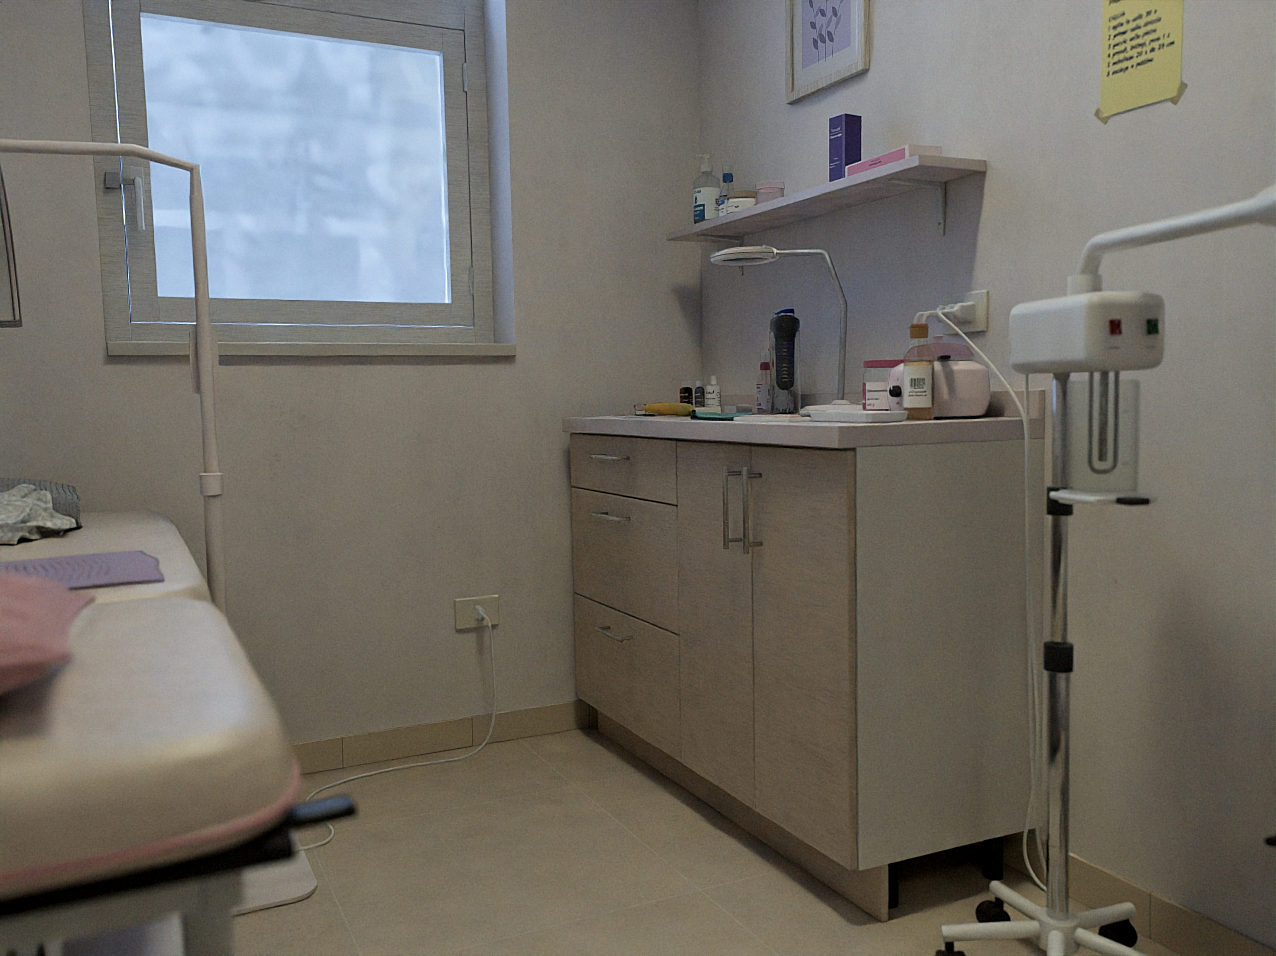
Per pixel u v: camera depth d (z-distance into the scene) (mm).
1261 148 1576
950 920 1871
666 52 2960
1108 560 1847
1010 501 1931
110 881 714
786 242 2660
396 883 2049
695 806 2395
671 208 2996
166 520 2152
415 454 2731
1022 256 1983
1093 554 1874
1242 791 1653
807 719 1918
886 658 1834
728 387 2944
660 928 1857
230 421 2539
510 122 2784
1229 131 1618
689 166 3011
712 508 2185
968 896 1957
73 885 706
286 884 2033
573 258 2881
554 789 2514
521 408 2844
